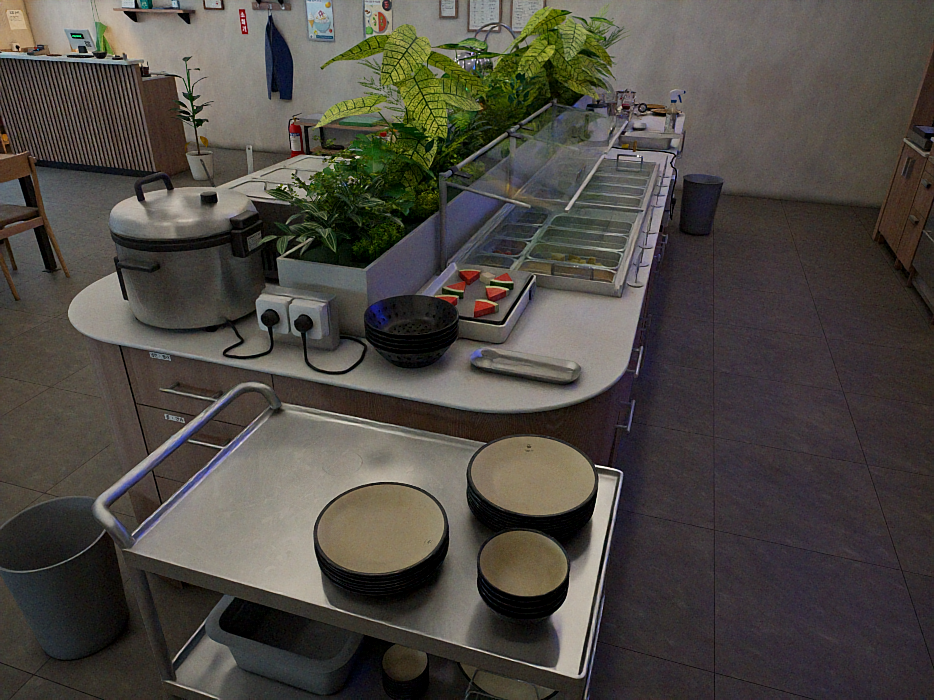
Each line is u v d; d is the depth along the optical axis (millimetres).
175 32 7408
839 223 5670
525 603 939
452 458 1363
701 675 1889
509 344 1698
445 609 1031
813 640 1997
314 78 7160
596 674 1886
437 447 1395
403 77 1746
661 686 1857
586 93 3484
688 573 2220
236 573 1087
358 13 6715
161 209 1630
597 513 1226
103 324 1761
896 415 3080
